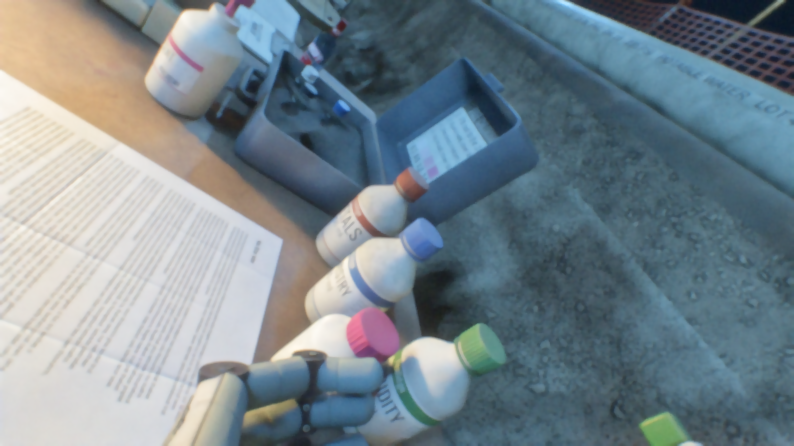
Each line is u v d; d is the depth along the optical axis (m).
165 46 0.372
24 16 0.330
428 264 1.324
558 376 0.905
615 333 0.876
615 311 0.904
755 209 0.788
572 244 1.085
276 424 0.131
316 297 0.351
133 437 0.203
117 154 0.312
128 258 0.263
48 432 0.180
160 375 0.232
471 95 0.691
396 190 0.399
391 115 0.702
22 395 0.181
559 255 1.102
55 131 0.283
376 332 0.257
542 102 1.453
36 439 0.175
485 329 0.280
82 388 0.200
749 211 0.794
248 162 0.435
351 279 0.328
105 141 0.311
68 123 0.295
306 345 0.260
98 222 0.264
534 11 2.391
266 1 0.990
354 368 0.139
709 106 1.277
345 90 0.933
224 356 0.271
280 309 0.339
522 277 1.164
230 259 0.331
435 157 0.641
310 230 0.450
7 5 0.322
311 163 0.446
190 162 0.371
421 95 0.684
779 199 0.775
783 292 0.716
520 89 1.636
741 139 1.169
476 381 0.950
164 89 0.383
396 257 0.322
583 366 0.880
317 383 0.136
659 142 1.017
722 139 1.228
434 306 1.182
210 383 0.107
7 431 0.169
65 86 0.316
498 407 0.888
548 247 1.133
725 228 0.819
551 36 2.189
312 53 0.624
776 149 1.077
